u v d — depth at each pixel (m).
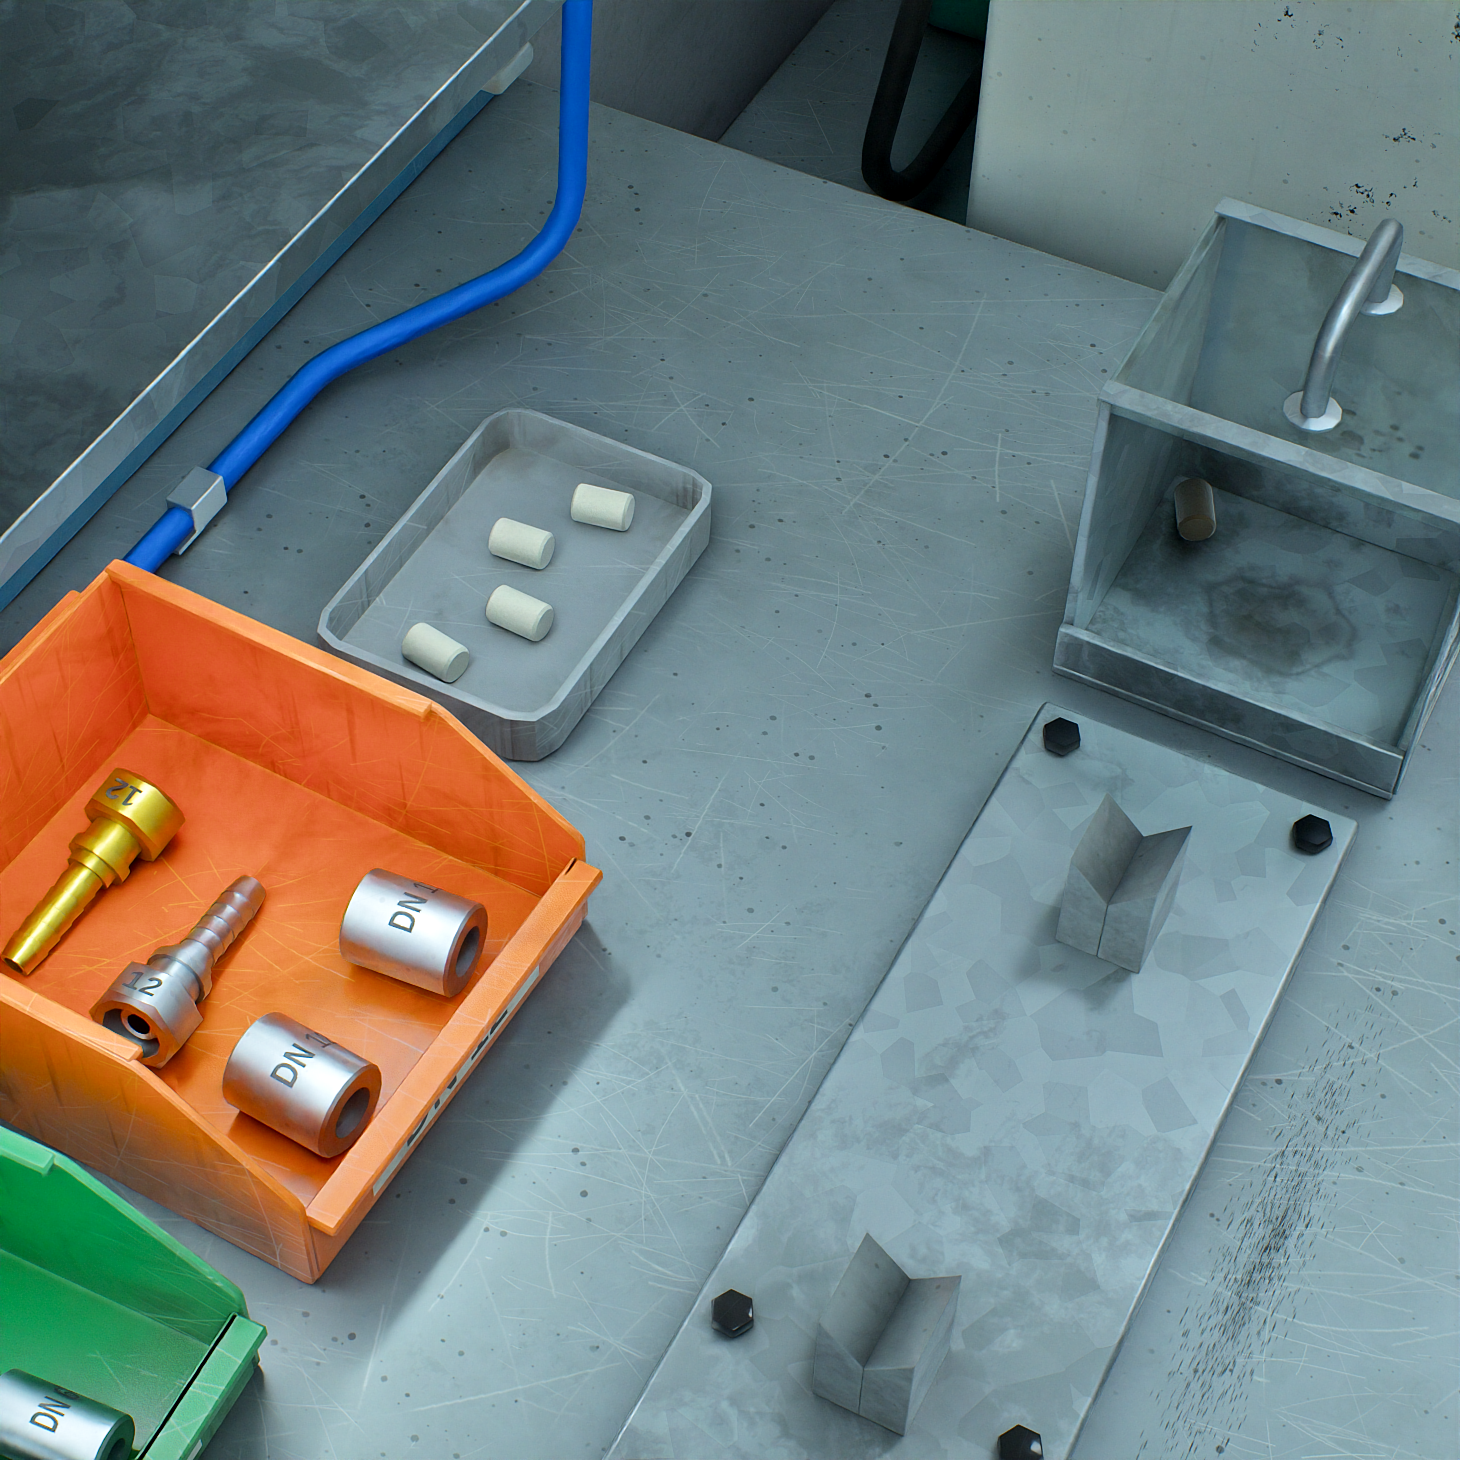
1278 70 1.020
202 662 0.834
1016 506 0.950
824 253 1.039
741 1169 0.771
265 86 0.674
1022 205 1.124
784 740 0.877
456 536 0.929
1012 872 0.830
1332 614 0.913
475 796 0.806
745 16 1.372
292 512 0.941
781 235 1.045
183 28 0.690
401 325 0.982
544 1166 0.770
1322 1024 0.807
